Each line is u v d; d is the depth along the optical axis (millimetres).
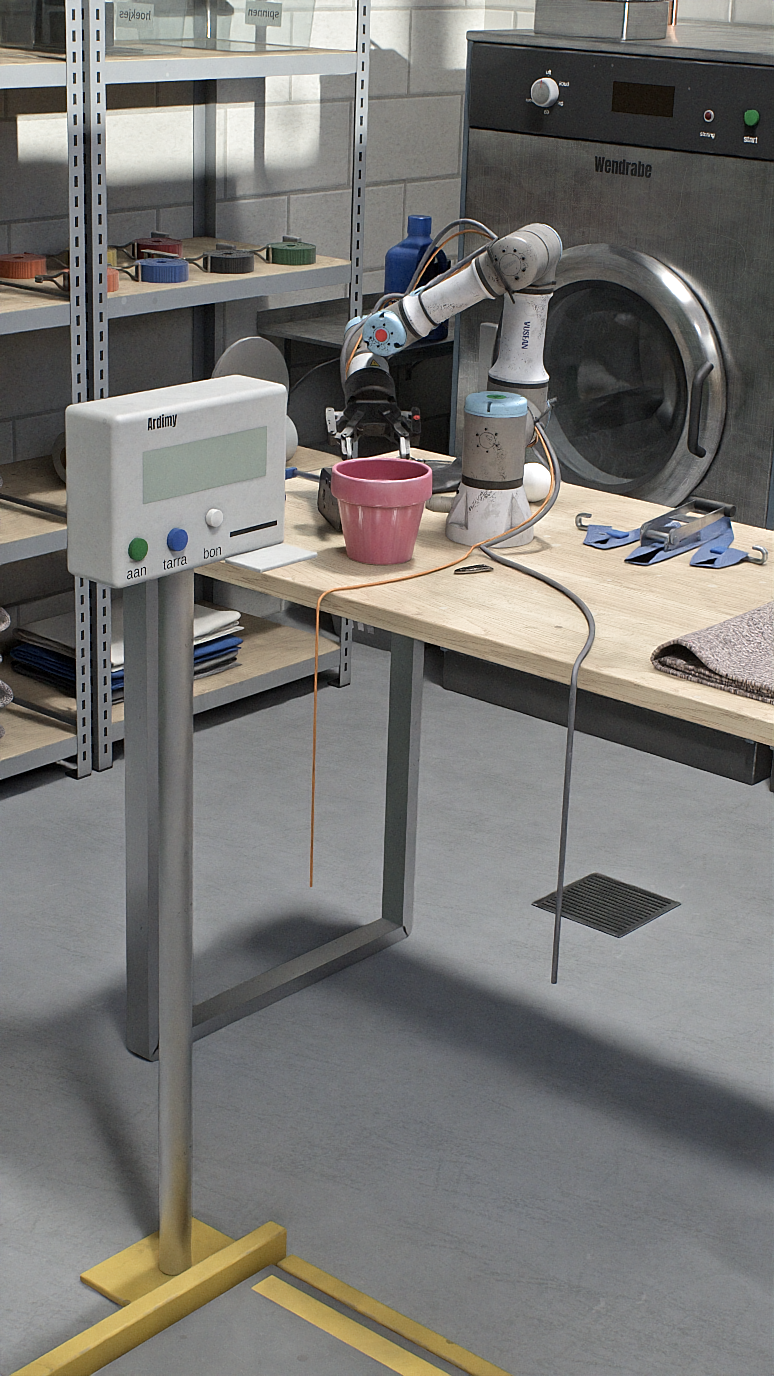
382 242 5625
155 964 3398
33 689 4770
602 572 3016
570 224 4585
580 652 2662
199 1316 2762
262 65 4448
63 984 3691
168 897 2711
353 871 4165
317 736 4838
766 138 4231
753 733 2494
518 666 2701
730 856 4294
